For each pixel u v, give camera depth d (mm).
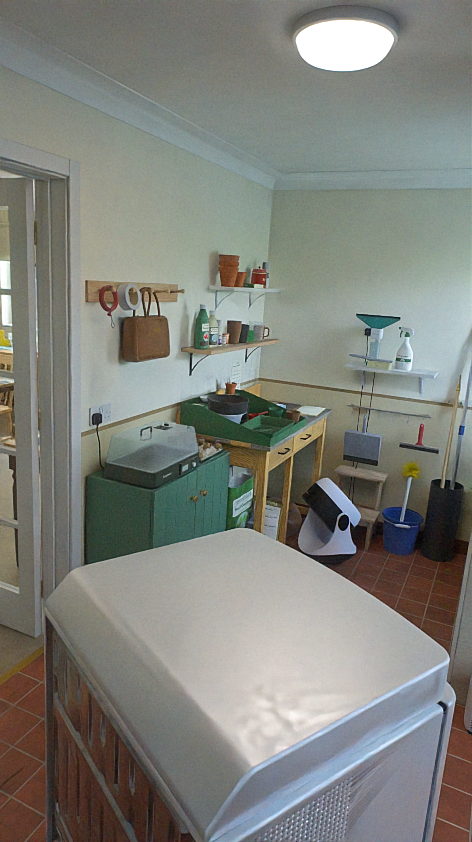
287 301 4066
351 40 1567
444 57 1812
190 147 2932
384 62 1879
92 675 1174
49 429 2456
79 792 1354
